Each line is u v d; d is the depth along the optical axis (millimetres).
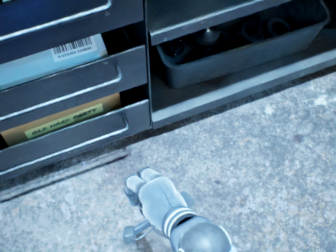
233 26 1467
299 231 1286
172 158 1381
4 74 1051
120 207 1312
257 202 1322
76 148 1187
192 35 1449
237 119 1441
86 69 1008
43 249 1257
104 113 1303
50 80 992
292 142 1408
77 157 1379
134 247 1262
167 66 1234
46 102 987
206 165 1372
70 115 1240
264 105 1465
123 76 1082
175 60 1407
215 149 1395
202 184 1345
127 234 810
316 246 1268
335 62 1450
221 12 1007
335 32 1464
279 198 1328
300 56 1421
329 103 1470
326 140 1412
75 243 1266
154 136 1412
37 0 801
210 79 1373
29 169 1272
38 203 1315
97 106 1259
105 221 1294
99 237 1273
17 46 873
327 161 1381
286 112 1454
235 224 1293
